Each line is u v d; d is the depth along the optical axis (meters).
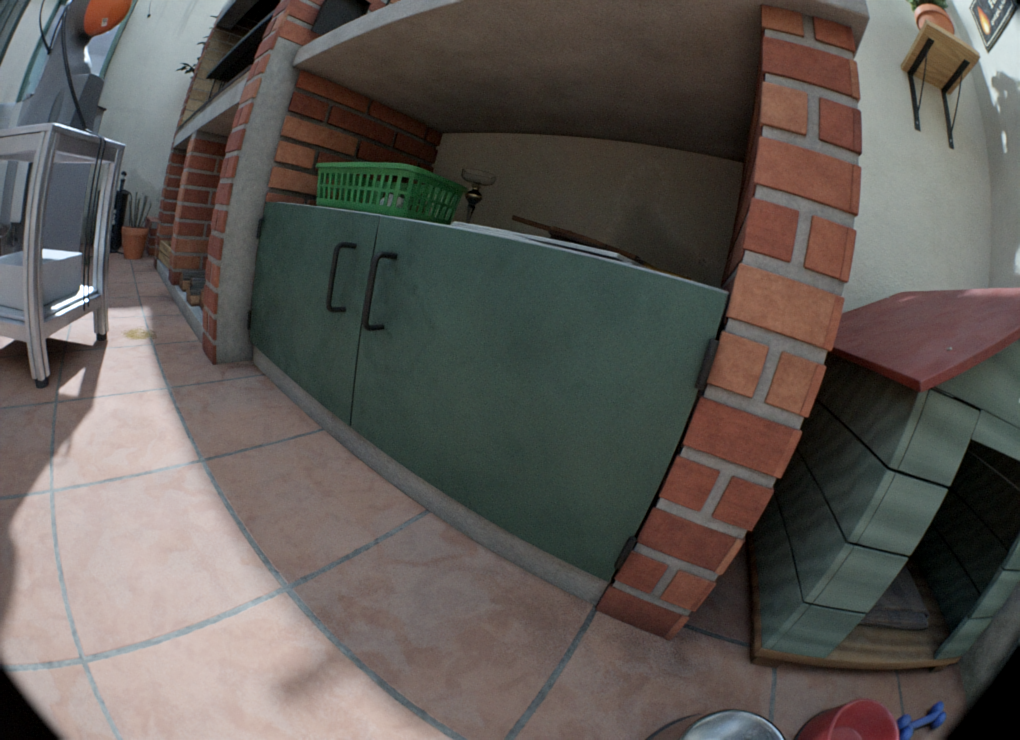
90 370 0.507
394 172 0.633
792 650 0.246
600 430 0.390
